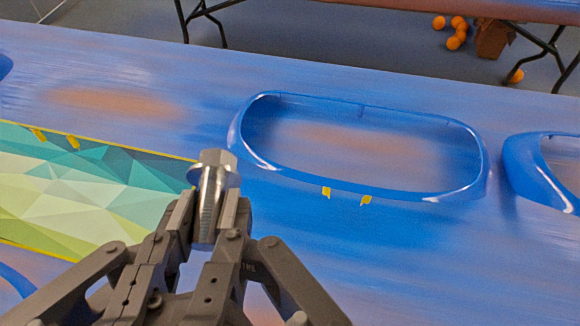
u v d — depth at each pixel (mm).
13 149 592
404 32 2187
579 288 455
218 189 193
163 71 726
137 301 121
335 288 454
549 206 494
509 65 1987
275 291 154
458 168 574
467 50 2073
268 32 2181
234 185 207
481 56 2018
